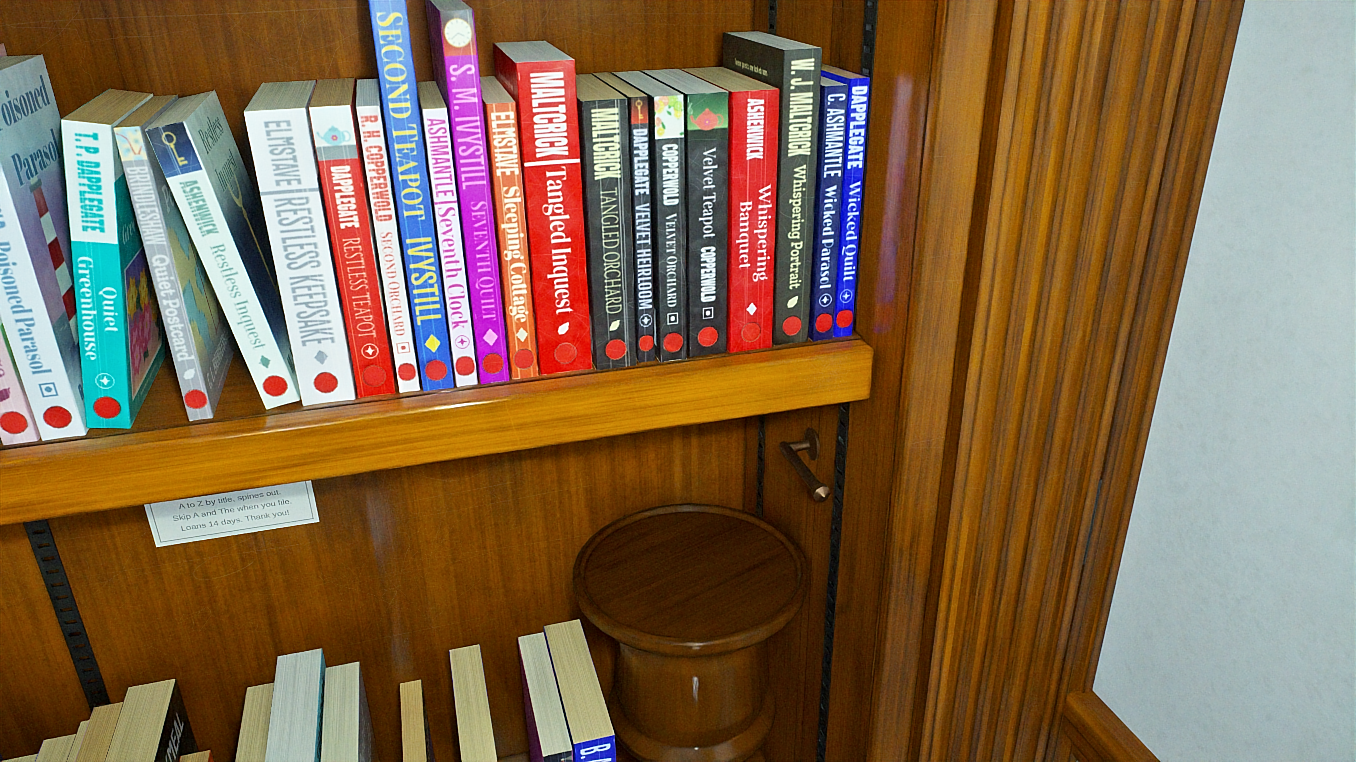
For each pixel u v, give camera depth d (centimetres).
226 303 52.3
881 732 71.6
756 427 88.3
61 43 63.8
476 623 91.9
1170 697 67.0
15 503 51.1
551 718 74.9
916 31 52.9
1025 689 72.9
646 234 57.2
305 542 83.5
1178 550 64.4
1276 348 54.9
